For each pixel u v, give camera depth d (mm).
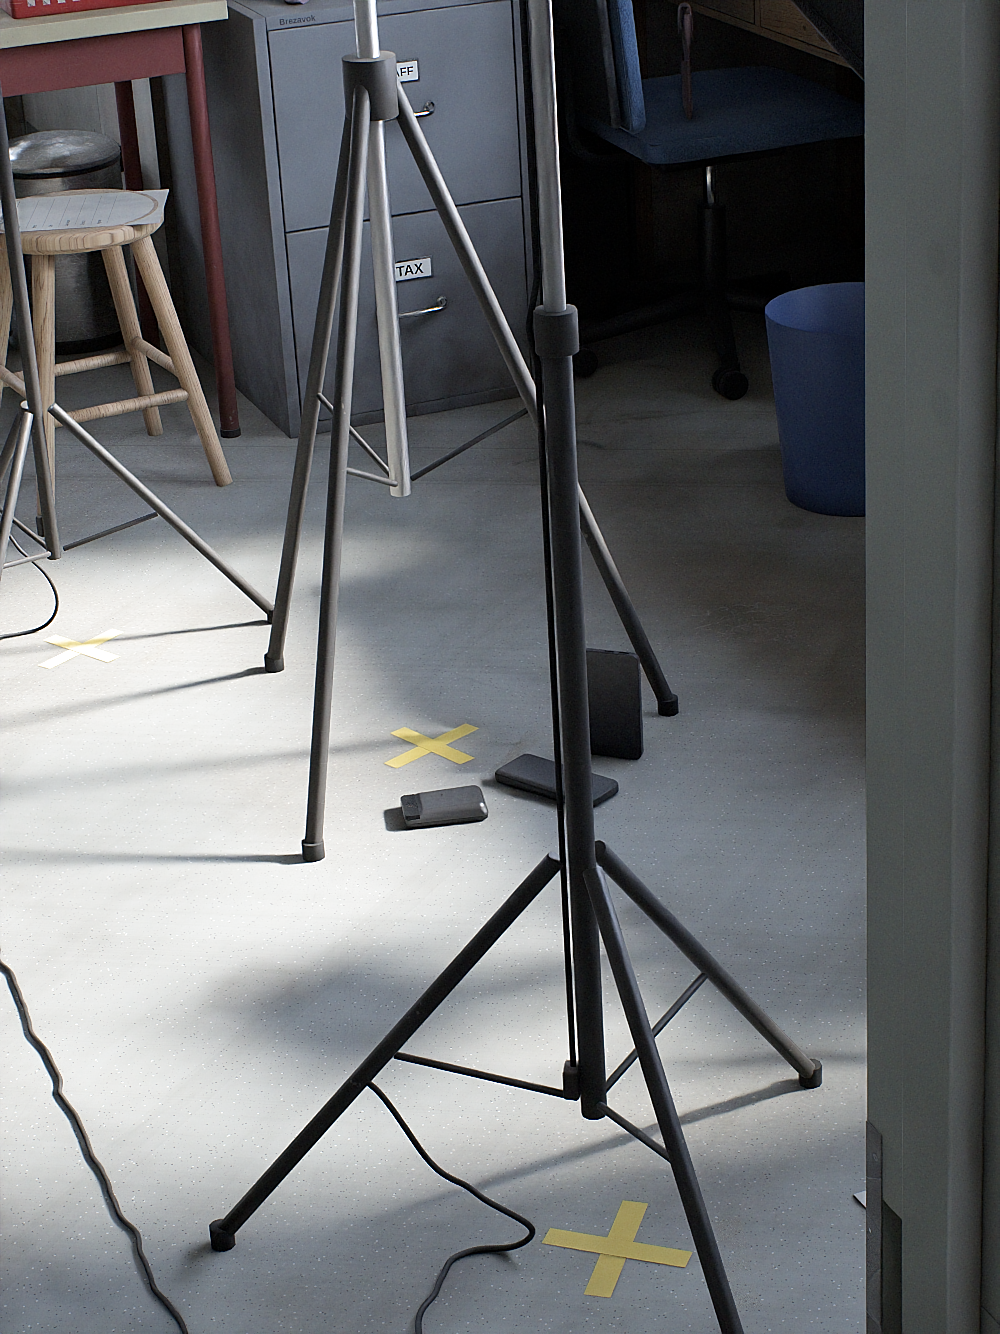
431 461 4626
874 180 768
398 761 3594
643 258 5466
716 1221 2646
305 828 3437
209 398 4995
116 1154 2806
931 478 746
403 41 4588
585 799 2396
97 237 4345
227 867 3355
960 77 691
